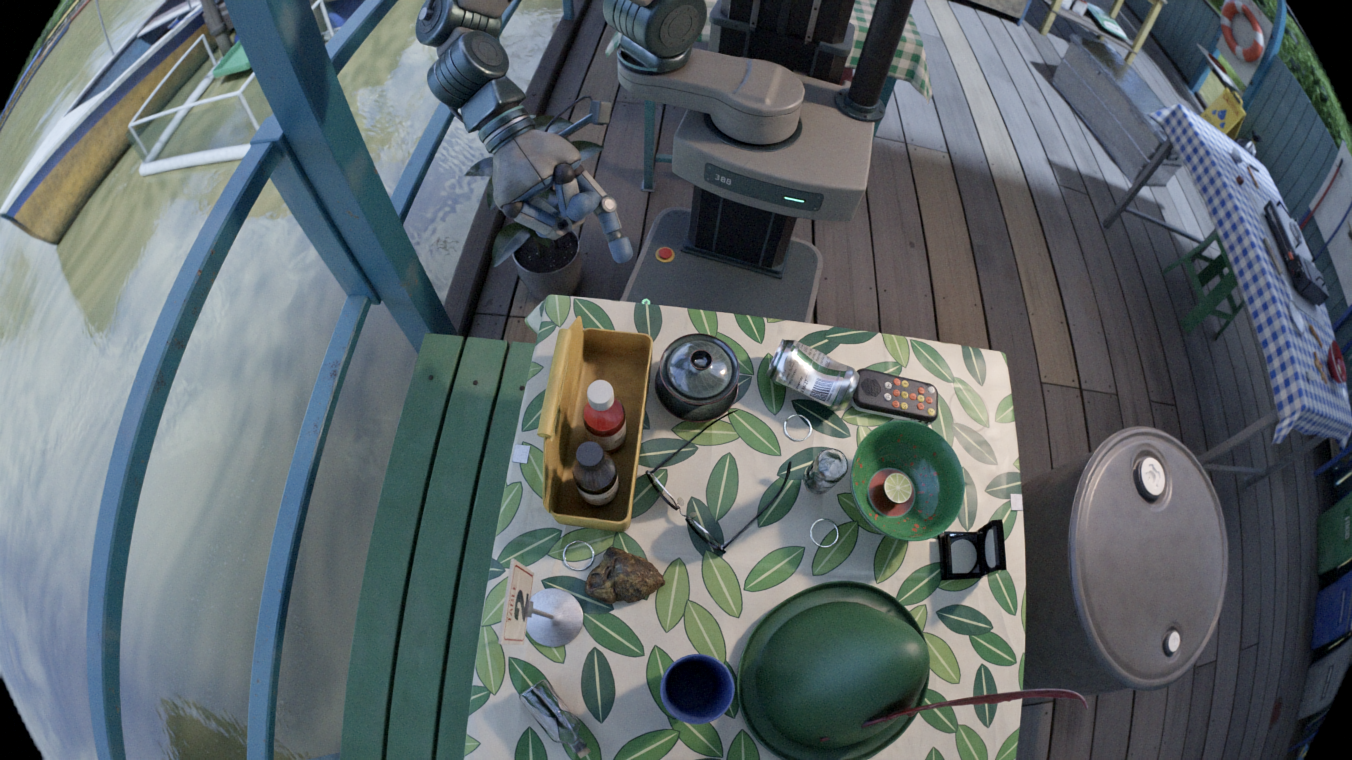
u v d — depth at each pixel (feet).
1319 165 4.911
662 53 2.454
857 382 2.490
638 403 2.589
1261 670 4.003
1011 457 2.574
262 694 2.495
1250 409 5.611
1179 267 6.524
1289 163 6.230
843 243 6.095
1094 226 6.608
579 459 1.981
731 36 2.987
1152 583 2.337
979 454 2.575
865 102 2.863
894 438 2.465
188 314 1.911
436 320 4.077
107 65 8.690
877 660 1.808
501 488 3.412
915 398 2.606
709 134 2.797
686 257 4.900
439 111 4.311
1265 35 5.078
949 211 6.428
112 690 1.244
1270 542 4.776
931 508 2.384
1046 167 7.005
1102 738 3.993
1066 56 7.465
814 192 2.738
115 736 1.147
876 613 2.039
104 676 1.220
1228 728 3.767
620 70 2.665
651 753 2.016
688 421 2.522
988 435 2.617
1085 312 5.972
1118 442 2.674
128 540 1.553
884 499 2.448
